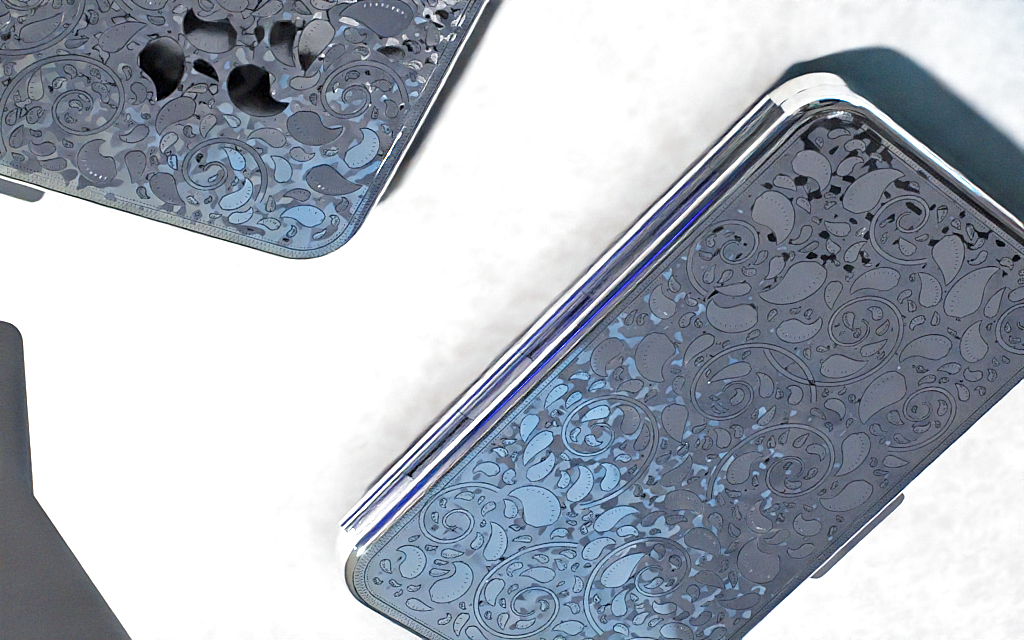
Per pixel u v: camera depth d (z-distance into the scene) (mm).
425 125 380
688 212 385
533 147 386
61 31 348
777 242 389
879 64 390
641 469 407
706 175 385
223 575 415
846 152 384
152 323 388
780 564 422
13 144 356
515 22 374
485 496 403
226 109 360
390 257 391
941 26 389
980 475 436
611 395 398
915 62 391
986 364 409
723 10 380
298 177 368
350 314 394
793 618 444
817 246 391
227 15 352
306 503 411
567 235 395
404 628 414
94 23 349
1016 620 455
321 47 358
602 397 398
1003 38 392
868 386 407
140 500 404
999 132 401
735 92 388
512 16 374
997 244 398
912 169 387
